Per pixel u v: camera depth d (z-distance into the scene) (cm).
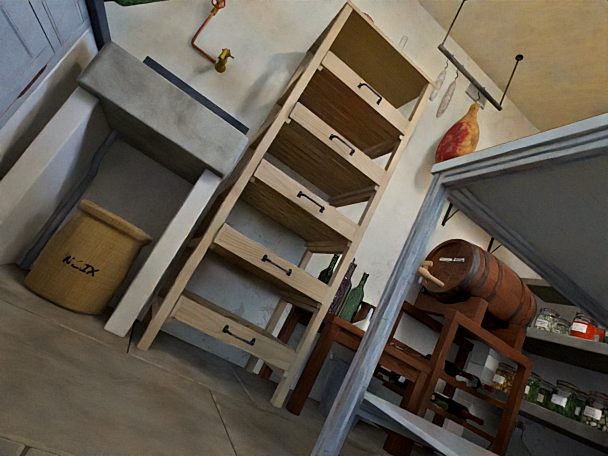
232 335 113.4
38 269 105.9
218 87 163.5
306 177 175.2
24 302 92.9
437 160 193.2
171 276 147.2
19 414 48.0
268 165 125.6
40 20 84.7
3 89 88.1
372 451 131.9
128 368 85.9
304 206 130.6
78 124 106.2
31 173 100.5
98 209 110.6
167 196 151.8
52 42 94.4
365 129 162.8
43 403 53.4
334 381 154.4
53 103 114.7
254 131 169.7
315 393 175.7
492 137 240.4
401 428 81.3
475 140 183.4
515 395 175.3
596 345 165.7
